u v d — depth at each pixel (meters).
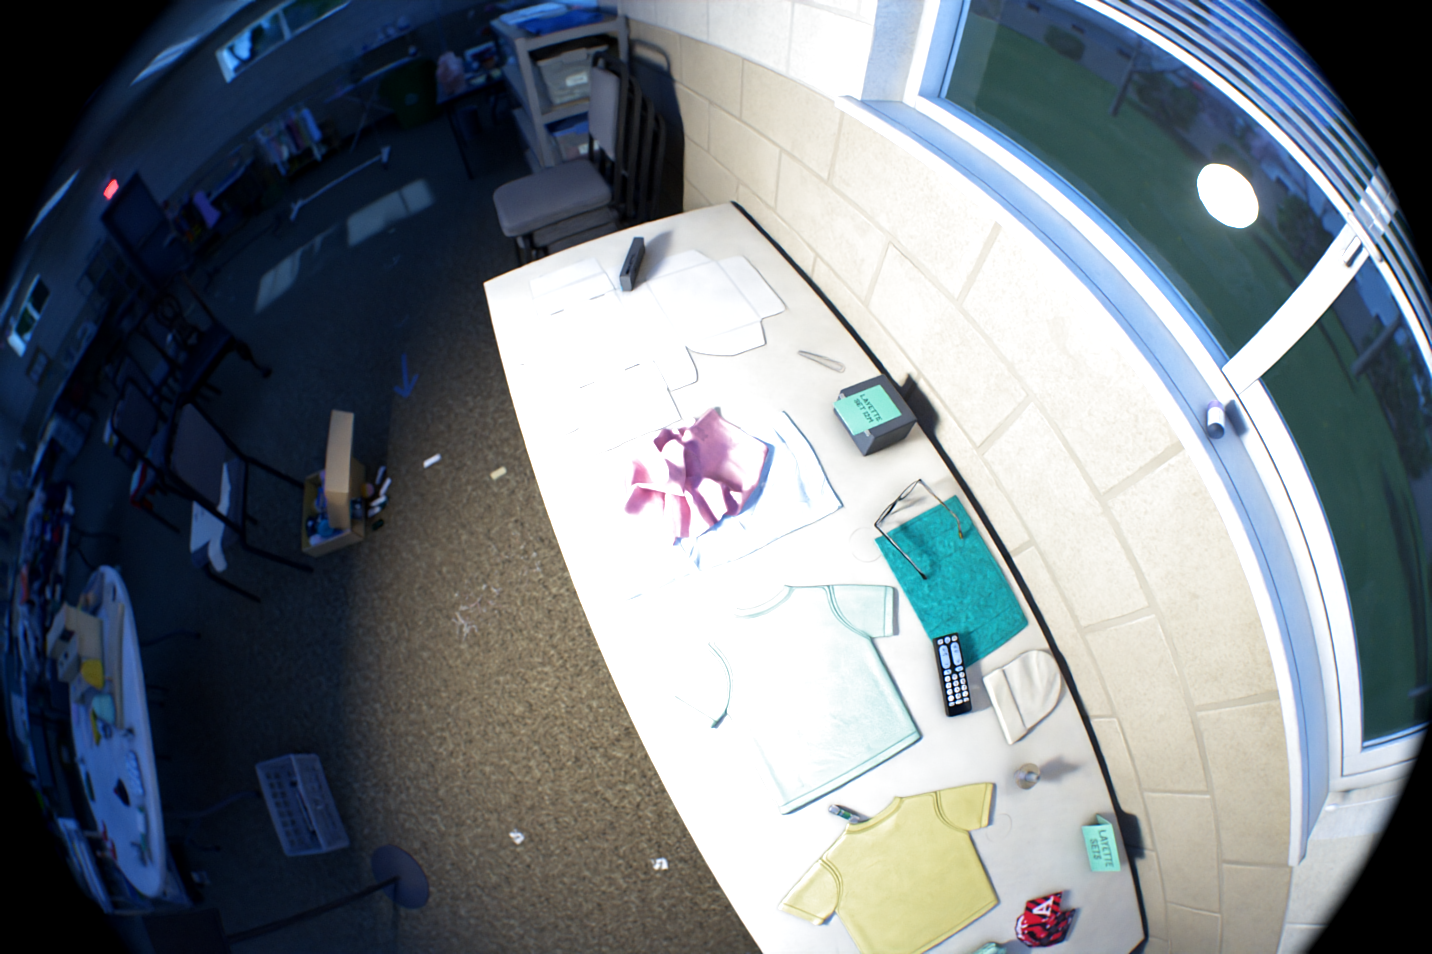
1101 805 0.618
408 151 3.091
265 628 1.446
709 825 0.663
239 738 1.227
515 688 1.427
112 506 1.671
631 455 0.880
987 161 0.551
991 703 0.728
